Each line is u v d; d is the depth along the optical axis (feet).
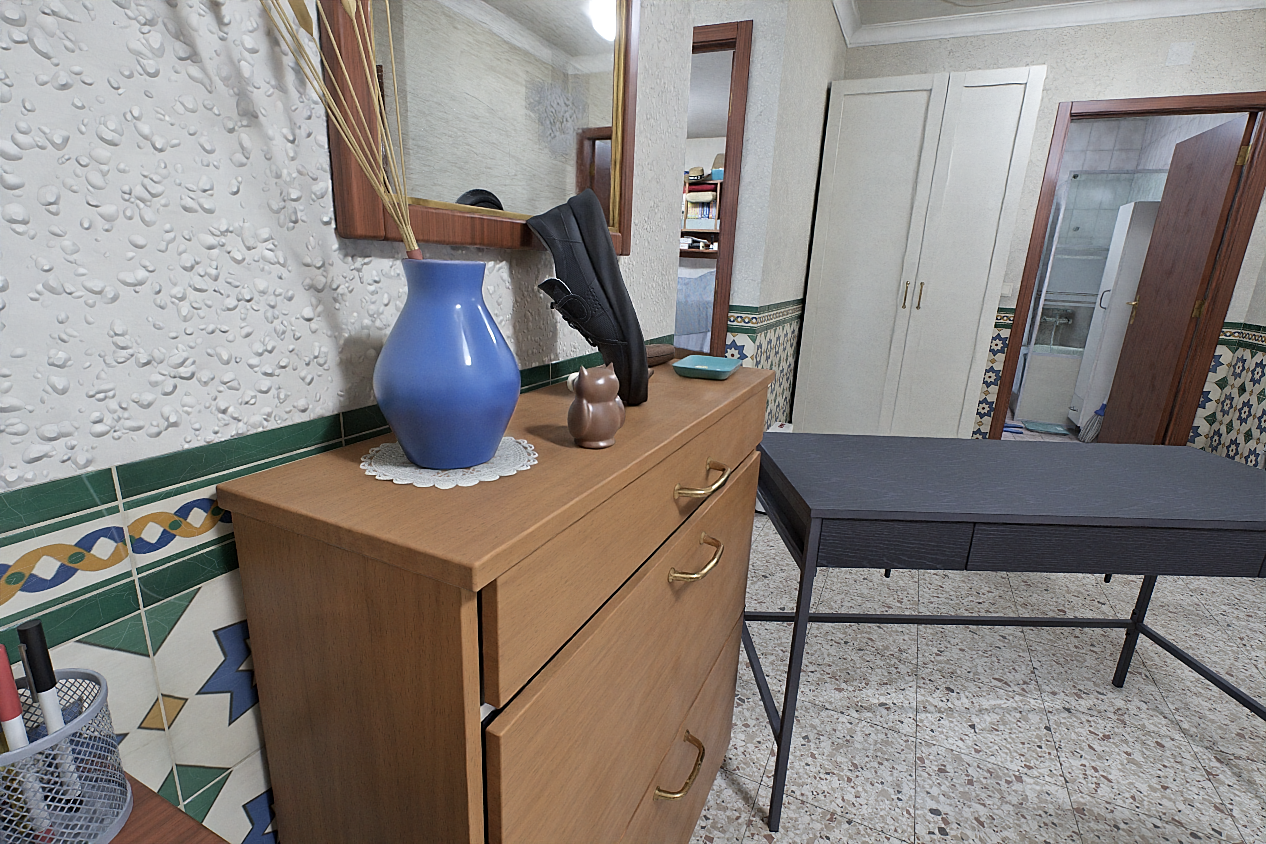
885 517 3.511
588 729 2.053
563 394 2.951
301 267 1.836
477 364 1.727
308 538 1.581
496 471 1.844
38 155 1.264
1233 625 6.983
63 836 1.270
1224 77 9.691
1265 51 9.433
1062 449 4.946
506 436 2.224
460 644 1.419
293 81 1.726
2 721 1.147
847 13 10.714
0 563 1.310
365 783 1.731
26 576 1.353
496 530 1.462
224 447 1.709
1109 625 5.613
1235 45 9.558
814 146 10.406
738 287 8.576
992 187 9.880
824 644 6.267
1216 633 6.805
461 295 1.744
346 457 1.921
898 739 5.037
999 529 3.581
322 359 1.950
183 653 1.693
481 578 1.323
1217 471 4.549
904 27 11.246
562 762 1.903
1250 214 9.892
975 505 3.643
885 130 10.341
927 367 10.900
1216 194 10.528
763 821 4.233
